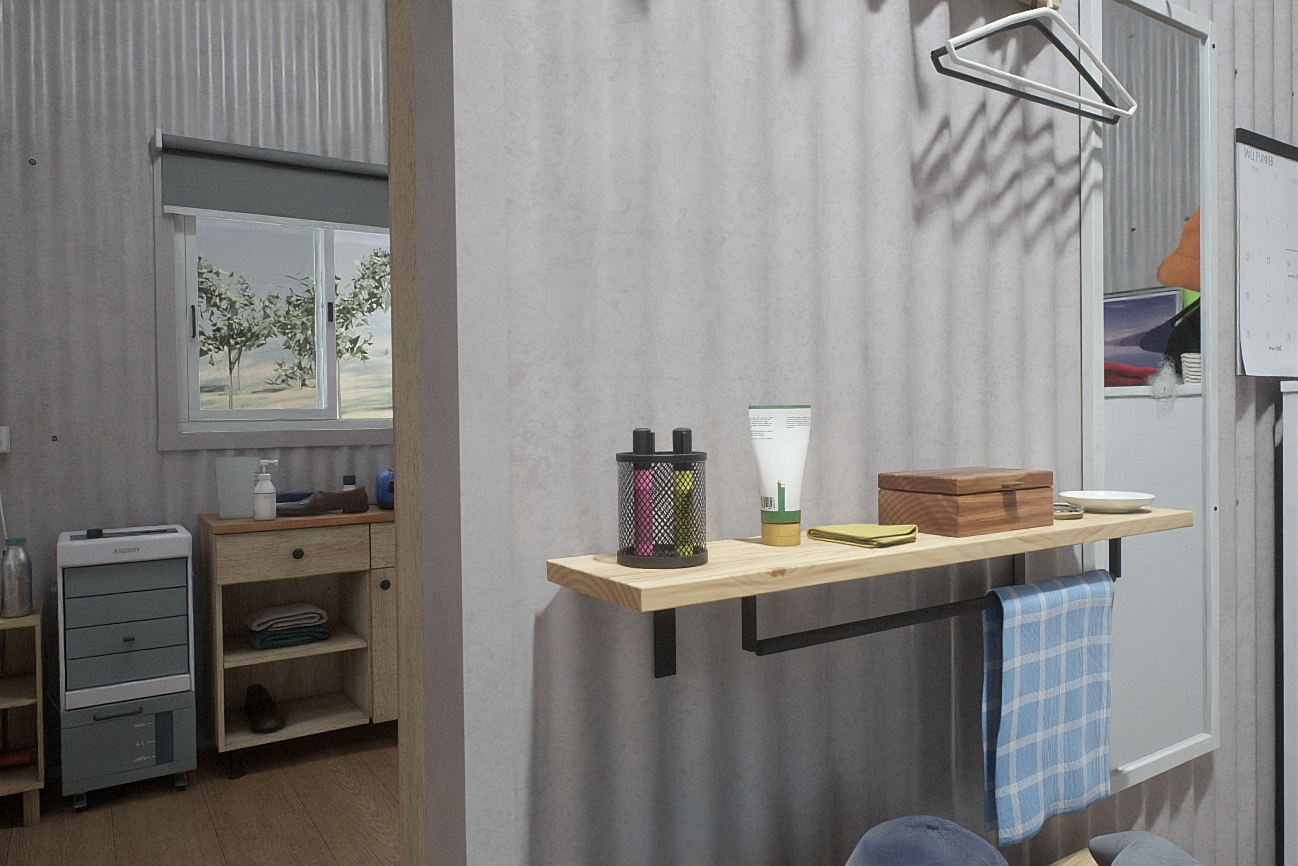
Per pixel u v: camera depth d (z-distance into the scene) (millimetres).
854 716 1038
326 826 2348
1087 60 1259
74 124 2738
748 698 955
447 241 779
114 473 2800
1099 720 1039
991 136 1190
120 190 2792
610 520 869
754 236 948
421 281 840
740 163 947
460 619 770
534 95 822
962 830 799
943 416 1116
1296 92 1684
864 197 1036
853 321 1032
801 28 986
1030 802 957
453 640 786
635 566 758
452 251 769
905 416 1076
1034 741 964
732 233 948
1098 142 1262
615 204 866
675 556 781
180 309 2915
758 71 948
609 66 864
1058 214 1274
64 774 2404
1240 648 1575
